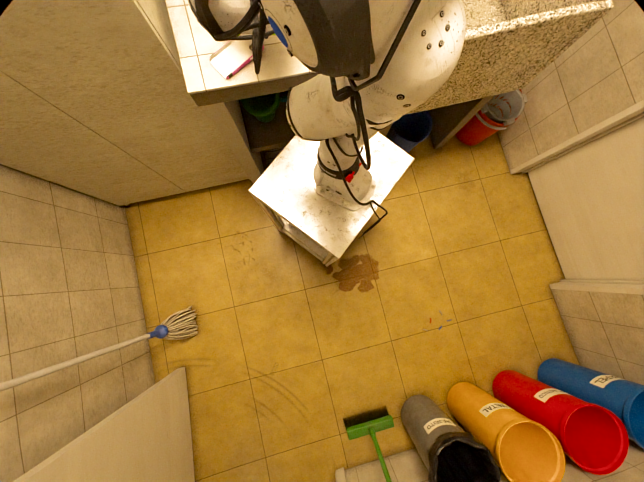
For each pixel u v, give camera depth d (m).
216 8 0.398
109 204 1.373
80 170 1.045
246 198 1.528
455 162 1.625
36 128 0.804
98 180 1.140
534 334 1.523
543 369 1.471
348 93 0.254
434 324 1.499
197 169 1.236
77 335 1.035
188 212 1.500
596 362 1.424
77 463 0.782
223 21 0.424
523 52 0.842
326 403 1.418
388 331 1.481
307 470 1.374
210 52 0.674
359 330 1.473
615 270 1.318
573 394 1.298
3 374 0.798
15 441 0.788
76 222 1.154
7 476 0.742
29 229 0.965
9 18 0.521
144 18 0.577
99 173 1.090
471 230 1.578
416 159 1.614
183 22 0.679
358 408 1.423
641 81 1.011
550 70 1.300
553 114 1.324
